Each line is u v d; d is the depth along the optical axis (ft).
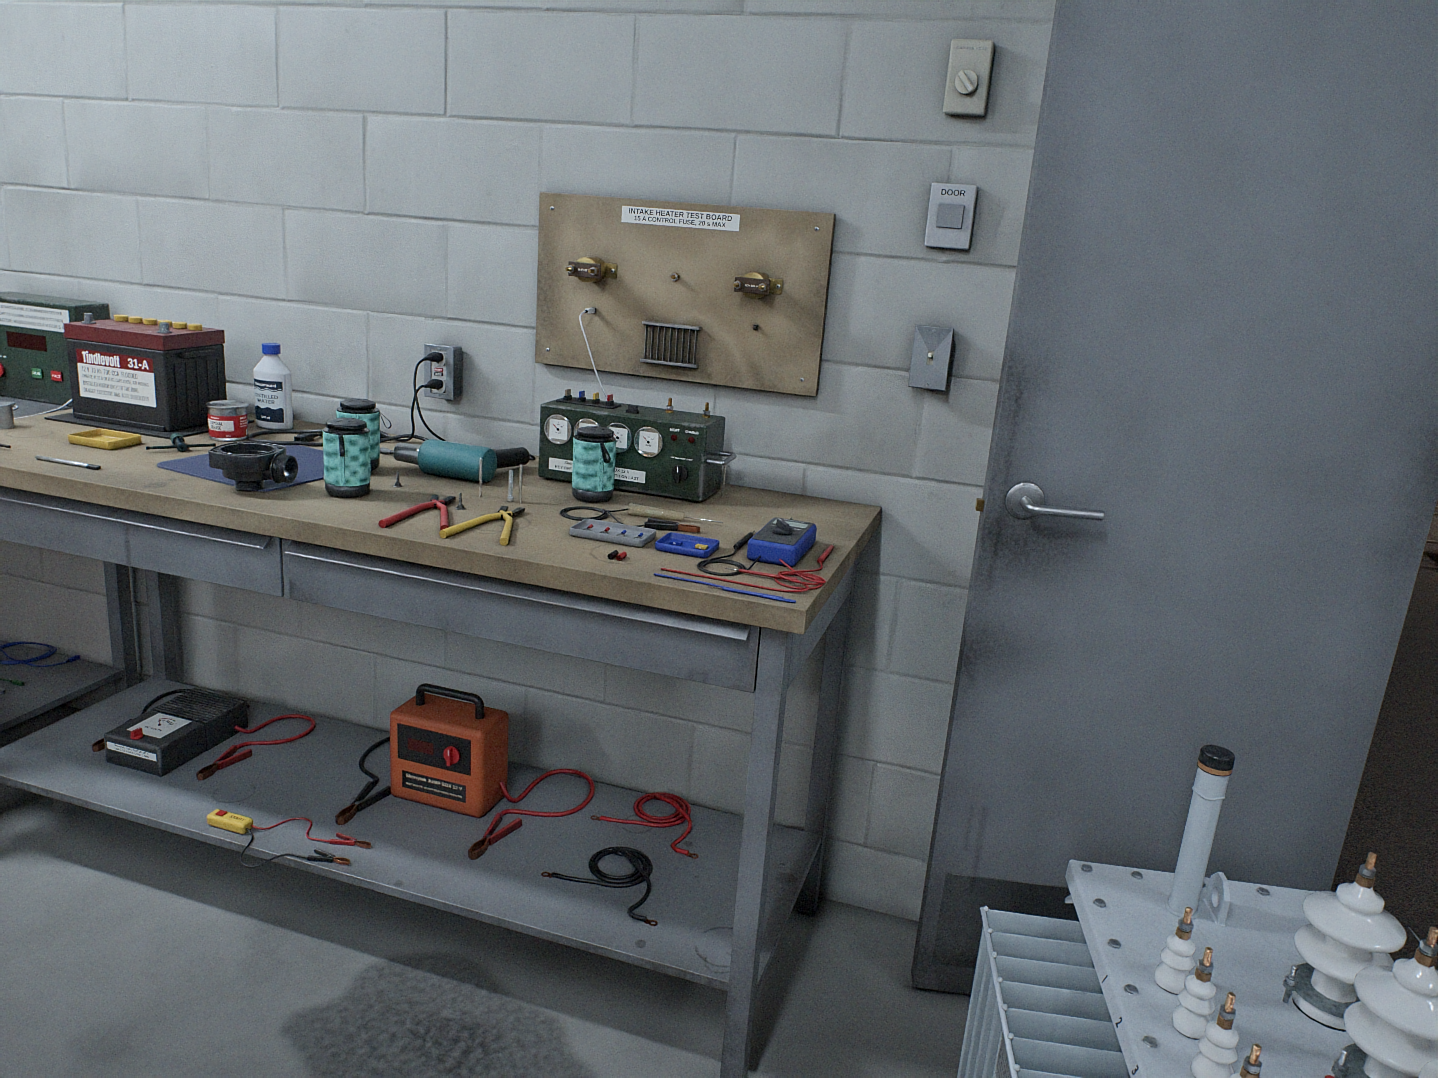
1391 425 5.602
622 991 6.658
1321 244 5.395
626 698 7.839
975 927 6.662
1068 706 6.206
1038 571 6.003
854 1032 6.466
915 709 7.169
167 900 7.165
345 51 7.249
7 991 6.261
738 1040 5.759
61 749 7.663
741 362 6.862
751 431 7.037
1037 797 6.383
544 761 8.204
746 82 6.498
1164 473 5.786
